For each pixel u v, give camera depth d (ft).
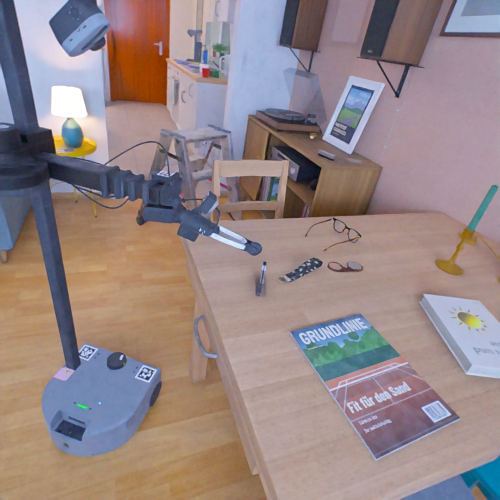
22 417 3.973
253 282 2.896
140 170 11.234
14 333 4.960
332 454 1.734
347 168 5.898
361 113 6.481
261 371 2.115
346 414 1.921
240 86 8.735
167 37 19.511
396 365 2.290
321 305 2.757
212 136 6.906
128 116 17.539
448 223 4.675
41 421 3.961
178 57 19.905
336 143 6.995
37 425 3.918
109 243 7.305
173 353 5.050
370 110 6.259
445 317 2.692
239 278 2.917
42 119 7.652
